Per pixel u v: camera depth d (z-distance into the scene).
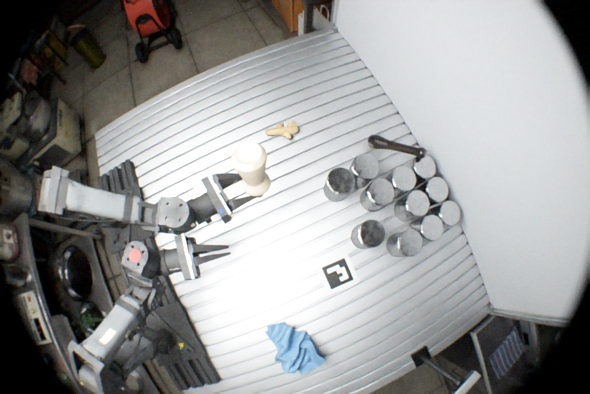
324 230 0.822
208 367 0.672
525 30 0.303
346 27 0.947
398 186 0.745
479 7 0.378
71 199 0.398
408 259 0.796
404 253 0.698
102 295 1.409
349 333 0.740
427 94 0.721
